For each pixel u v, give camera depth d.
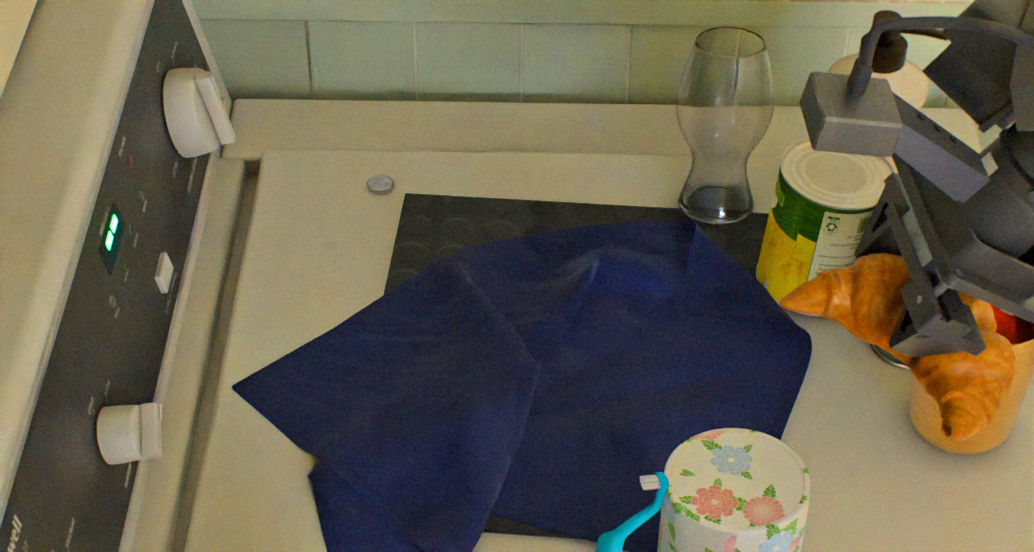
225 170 1.459
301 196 1.415
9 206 1.168
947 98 1.527
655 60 1.510
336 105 1.520
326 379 1.270
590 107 1.515
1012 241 1.028
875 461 1.214
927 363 1.068
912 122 0.996
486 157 1.447
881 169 1.277
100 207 1.206
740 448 1.020
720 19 1.470
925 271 1.031
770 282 1.314
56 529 1.071
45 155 1.205
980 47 0.986
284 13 1.480
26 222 1.156
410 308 1.316
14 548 1.012
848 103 0.985
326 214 1.399
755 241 1.367
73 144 1.213
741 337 1.291
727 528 0.979
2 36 0.629
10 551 1.007
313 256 1.365
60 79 1.265
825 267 1.279
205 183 1.419
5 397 1.048
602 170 1.434
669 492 0.997
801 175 1.267
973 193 1.026
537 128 1.495
